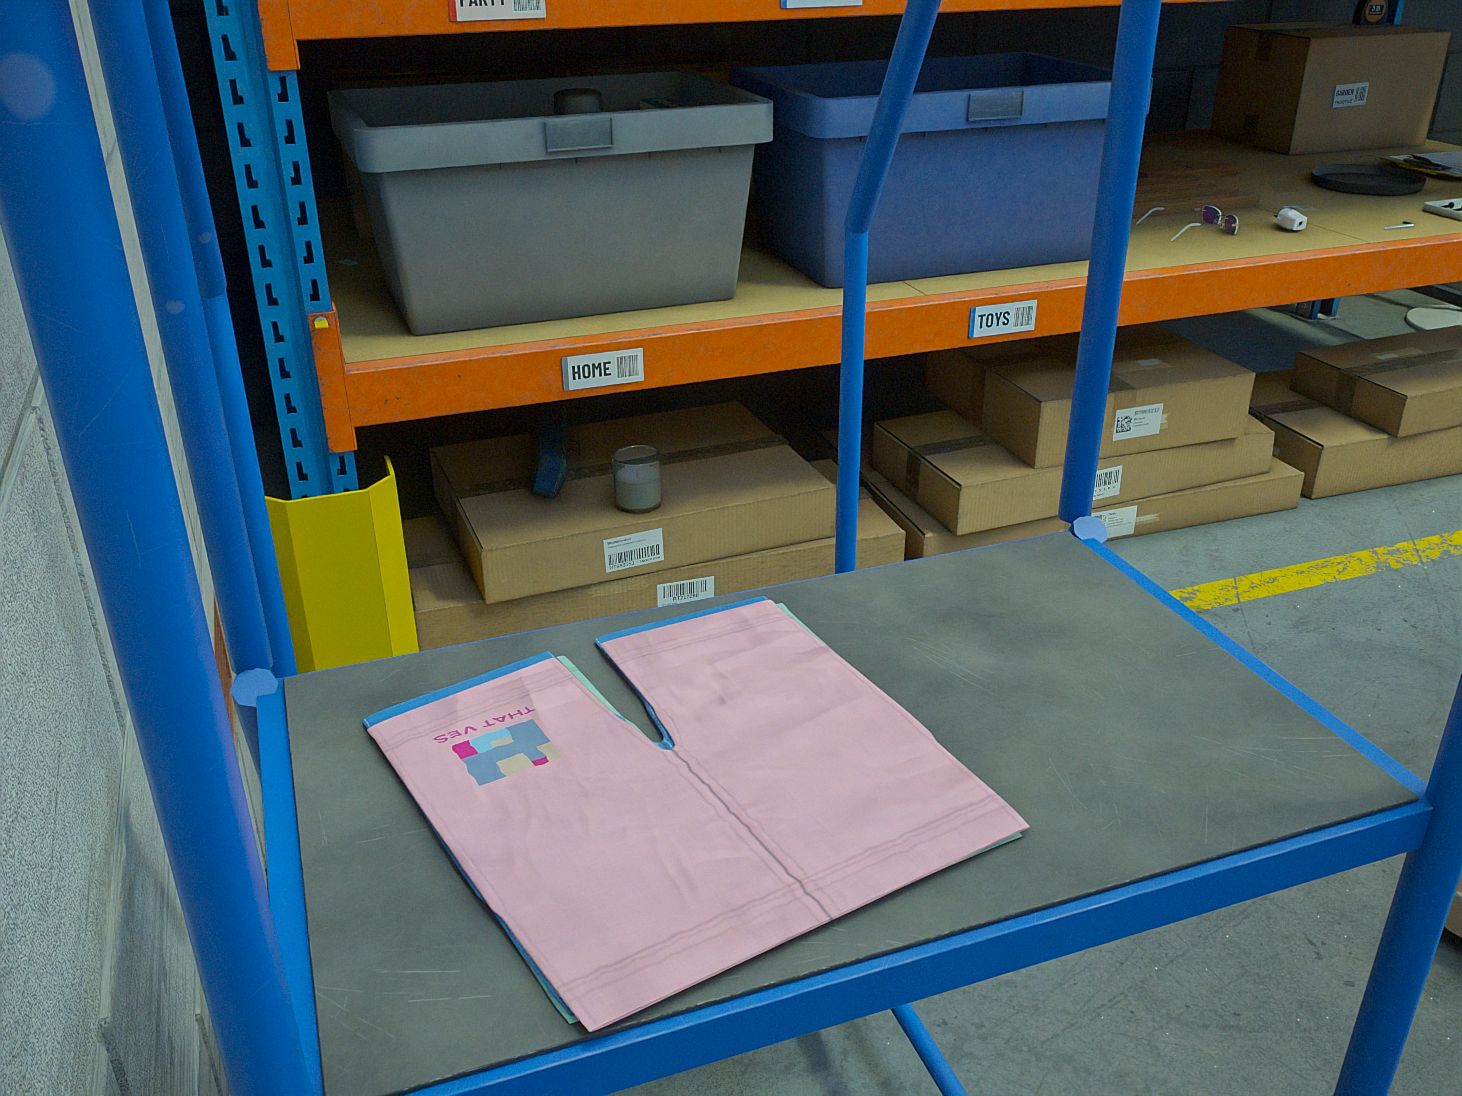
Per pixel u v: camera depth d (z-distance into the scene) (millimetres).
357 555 1784
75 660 668
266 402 2987
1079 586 794
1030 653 726
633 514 2108
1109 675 706
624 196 1863
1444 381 2636
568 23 1633
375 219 1954
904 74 992
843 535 1250
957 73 2331
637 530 2090
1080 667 713
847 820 589
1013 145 2041
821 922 533
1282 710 675
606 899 544
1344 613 2222
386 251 1913
